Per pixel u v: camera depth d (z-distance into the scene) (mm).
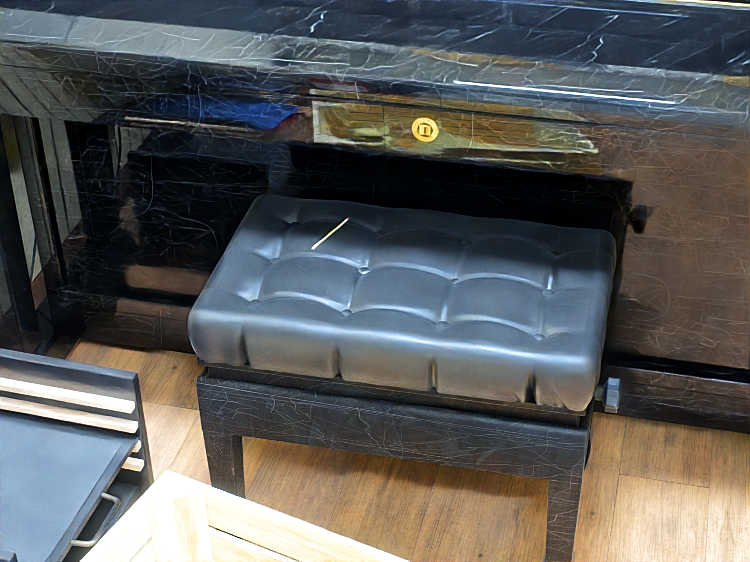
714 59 1688
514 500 2140
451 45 1738
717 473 2184
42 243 2342
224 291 1846
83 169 2237
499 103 1697
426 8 1824
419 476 2189
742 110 1628
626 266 2087
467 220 1986
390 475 2192
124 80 1828
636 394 2203
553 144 1727
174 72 1787
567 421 1782
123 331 2401
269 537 1731
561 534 1885
